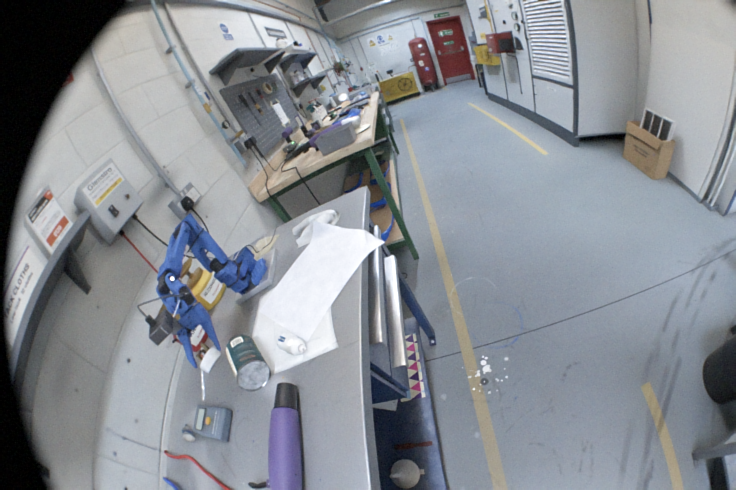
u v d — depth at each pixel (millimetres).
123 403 291
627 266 1262
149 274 476
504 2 1477
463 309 1425
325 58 2831
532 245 1548
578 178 1828
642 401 866
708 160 1041
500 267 1519
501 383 1139
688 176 1346
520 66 2225
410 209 2132
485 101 3751
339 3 3168
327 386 354
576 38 1175
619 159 1873
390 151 2637
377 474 285
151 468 295
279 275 561
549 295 1320
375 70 4691
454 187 2158
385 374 534
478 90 4485
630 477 705
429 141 3012
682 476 585
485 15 2022
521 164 2136
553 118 2239
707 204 1245
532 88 2286
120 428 251
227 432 338
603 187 1694
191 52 451
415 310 1137
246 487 279
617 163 1842
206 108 666
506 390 1113
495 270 1516
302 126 1601
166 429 407
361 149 1046
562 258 1429
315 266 530
